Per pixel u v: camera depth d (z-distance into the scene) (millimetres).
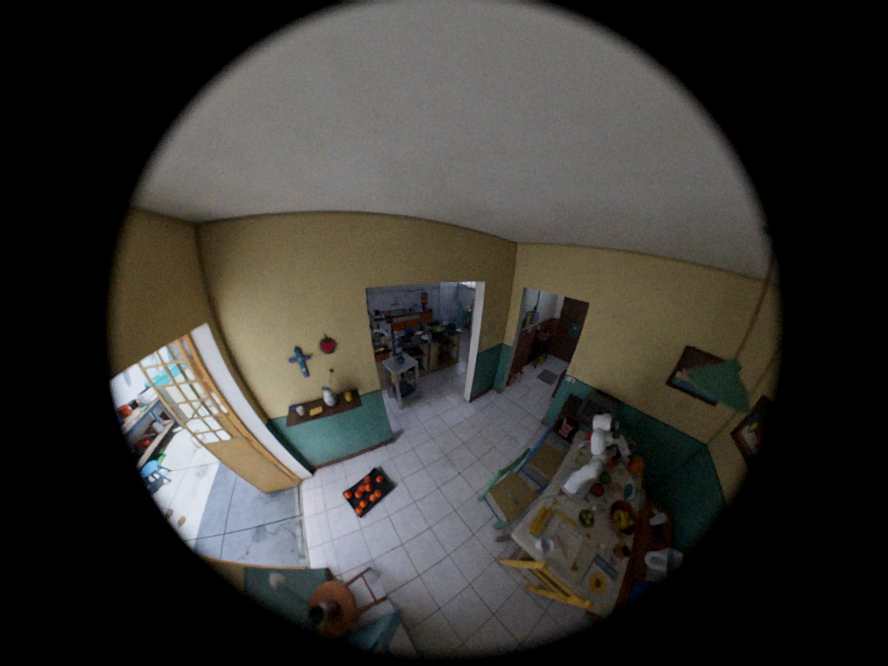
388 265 1250
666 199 247
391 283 1315
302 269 872
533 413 2395
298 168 341
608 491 636
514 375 3323
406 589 413
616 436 758
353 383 1361
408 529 906
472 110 215
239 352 696
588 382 1582
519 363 3525
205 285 462
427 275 1492
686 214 238
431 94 173
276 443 889
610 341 1341
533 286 2073
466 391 2711
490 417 2384
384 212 1051
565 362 3874
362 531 809
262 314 768
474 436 2054
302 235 799
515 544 744
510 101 173
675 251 565
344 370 1277
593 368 1526
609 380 1361
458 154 403
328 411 1077
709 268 440
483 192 701
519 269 2198
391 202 861
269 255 703
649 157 156
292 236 760
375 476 1388
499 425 2223
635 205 383
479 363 2475
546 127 221
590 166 303
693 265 554
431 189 700
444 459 1710
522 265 2143
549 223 1008
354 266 1093
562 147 272
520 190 612
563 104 143
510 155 373
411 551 716
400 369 2287
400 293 4789
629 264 1056
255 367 791
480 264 1843
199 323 413
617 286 1205
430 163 464
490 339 2442
